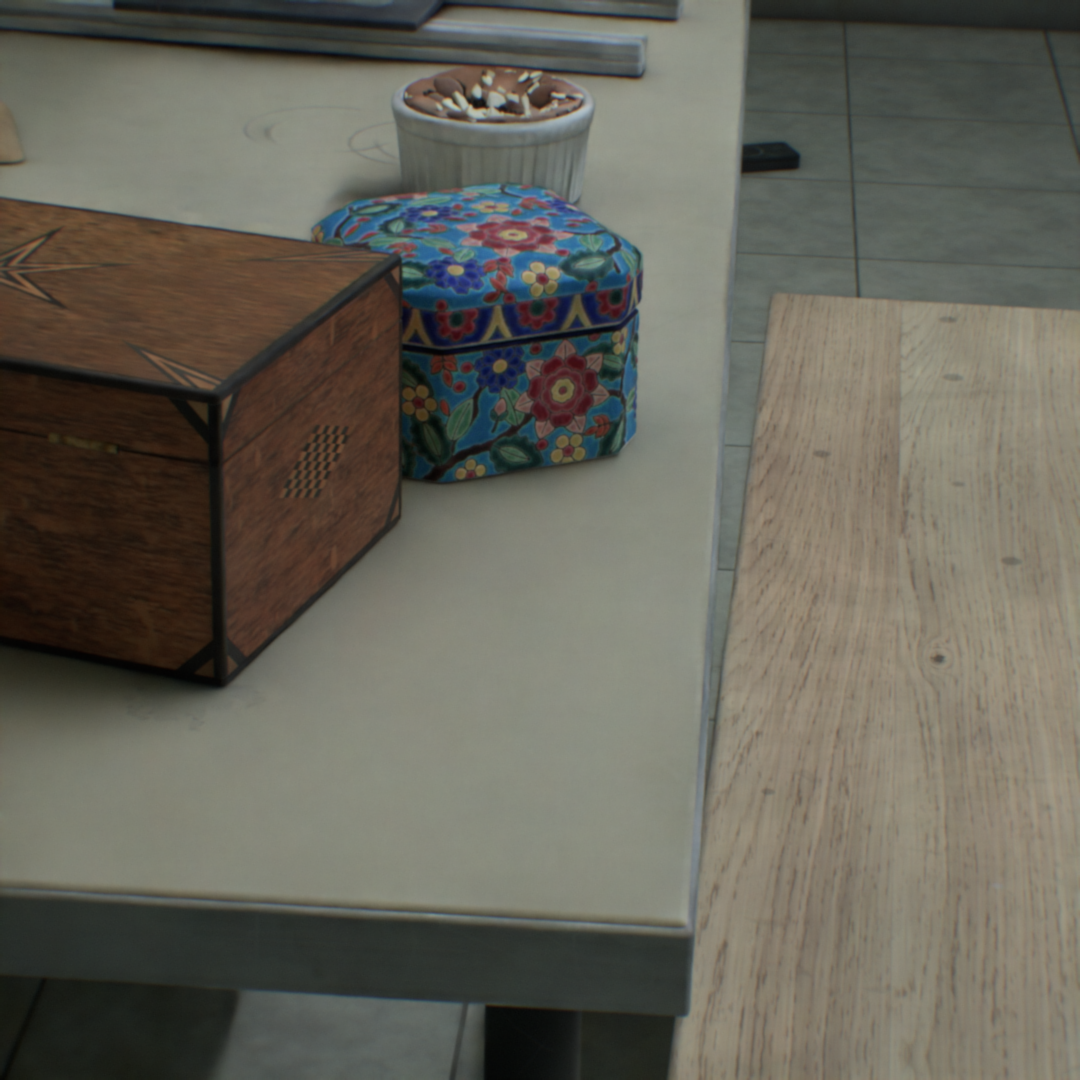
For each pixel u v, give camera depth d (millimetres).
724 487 3067
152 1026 2172
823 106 4302
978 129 4217
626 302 1201
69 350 1023
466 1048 2155
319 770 984
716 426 1257
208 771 982
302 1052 2146
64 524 1030
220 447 998
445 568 1125
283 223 1480
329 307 1065
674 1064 1359
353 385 1095
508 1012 1000
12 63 1728
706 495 1191
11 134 1582
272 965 919
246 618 1040
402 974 916
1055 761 1621
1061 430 2043
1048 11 4690
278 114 1646
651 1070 2135
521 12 1851
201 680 1035
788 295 2273
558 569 1127
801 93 4359
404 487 1192
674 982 910
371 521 1133
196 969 922
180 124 1626
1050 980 1426
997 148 4137
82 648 1048
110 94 1675
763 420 2048
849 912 1478
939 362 2153
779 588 1809
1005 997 1412
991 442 2021
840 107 4299
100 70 1718
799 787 1590
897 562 1846
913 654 1733
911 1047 1373
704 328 1360
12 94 1672
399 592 1106
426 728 1012
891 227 3822
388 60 1748
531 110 1511
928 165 4061
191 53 1754
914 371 2136
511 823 955
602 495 1189
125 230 1136
